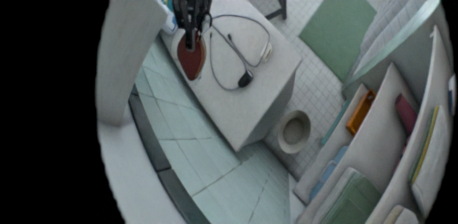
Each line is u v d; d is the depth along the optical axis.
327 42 1.472
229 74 0.620
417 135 0.246
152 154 0.224
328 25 1.491
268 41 0.573
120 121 0.169
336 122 1.261
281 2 1.327
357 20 1.482
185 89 0.632
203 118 0.606
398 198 0.234
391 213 0.218
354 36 1.464
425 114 0.249
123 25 0.115
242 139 0.588
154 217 0.145
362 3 1.503
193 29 0.301
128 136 0.189
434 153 0.178
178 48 0.354
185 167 0.303
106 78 0.111
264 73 0.612
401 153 0.572
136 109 0.244
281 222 0.490
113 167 0.109
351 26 1.478
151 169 0.208
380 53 0.784
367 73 0.896
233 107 0.604
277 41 0.623
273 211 0.515
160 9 0.165
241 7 0.651
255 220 0.382
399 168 0.251
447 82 0.247
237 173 0.523
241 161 0.639
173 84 0.540
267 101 0.599
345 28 1.479
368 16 1.482
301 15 1.525
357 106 0.952
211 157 0.447
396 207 0.217
